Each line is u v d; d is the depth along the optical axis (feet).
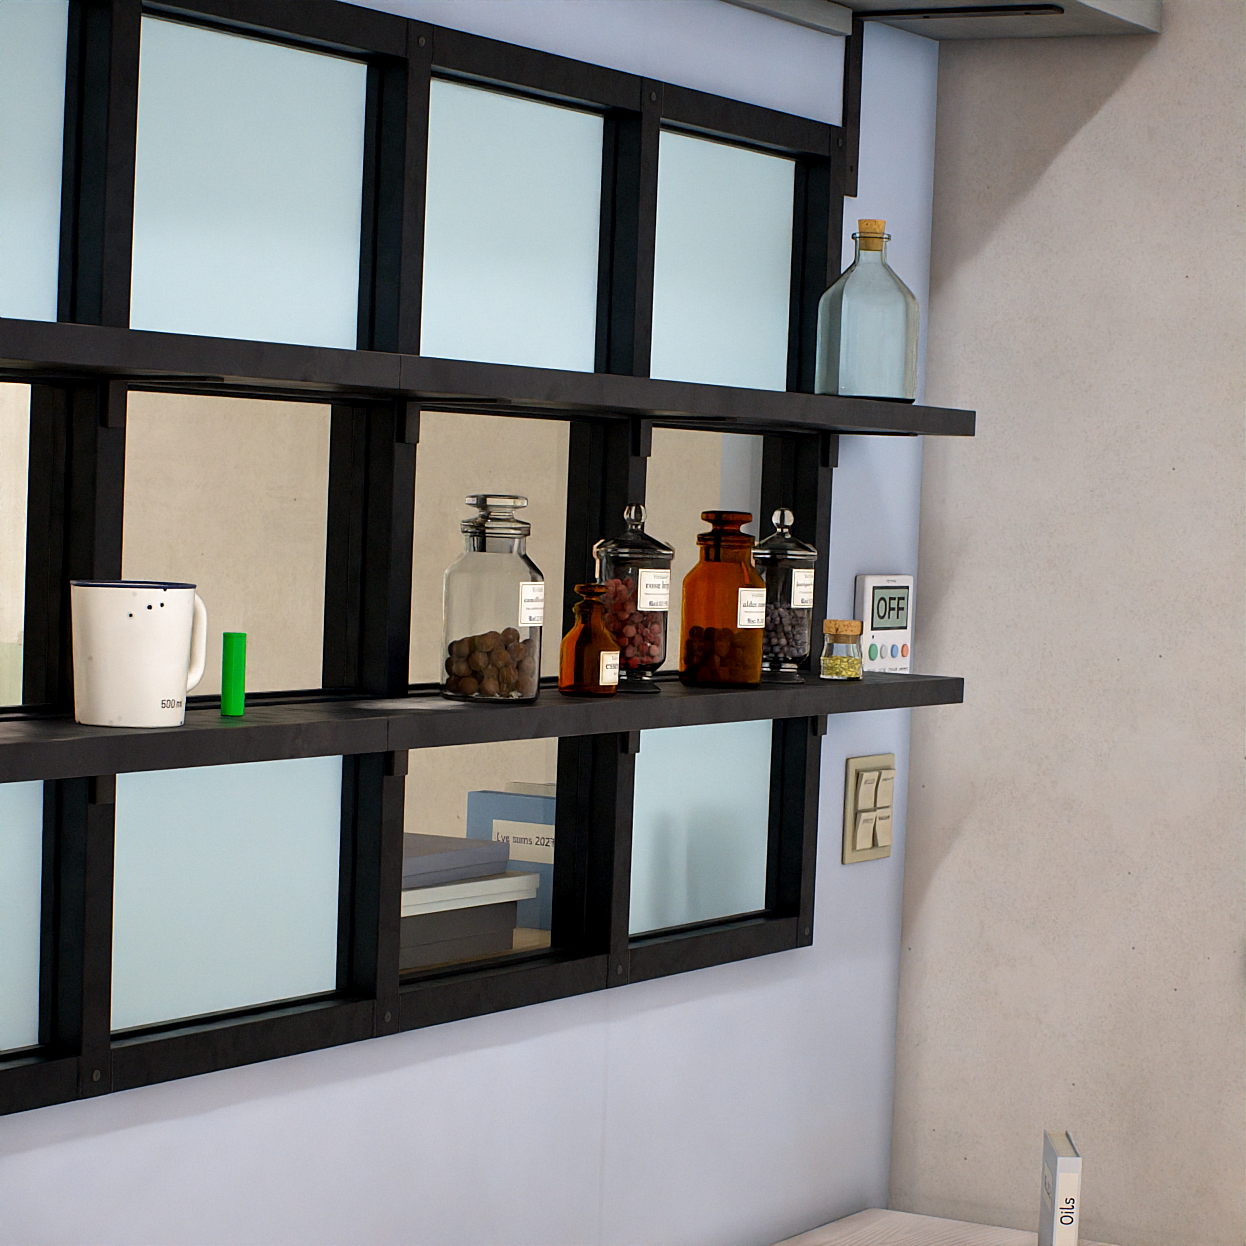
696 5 10.692
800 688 10.616
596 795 10.518
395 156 9.234
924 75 12.182
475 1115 10.018
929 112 12.240
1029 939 12.250
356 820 9.404
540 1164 10.367
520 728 9.170
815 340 11.504
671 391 9.757
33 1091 8.128
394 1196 9.666
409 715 8.696
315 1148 9.302
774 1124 11.733
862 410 10.848
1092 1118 12.151
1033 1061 12.264
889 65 11.927
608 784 10.493
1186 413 11.839
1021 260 12.141
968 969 12.384
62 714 8.131
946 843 12.408
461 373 8.787
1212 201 11.748
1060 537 12.114
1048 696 12.168
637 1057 10.850
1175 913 11.949
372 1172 9.558
